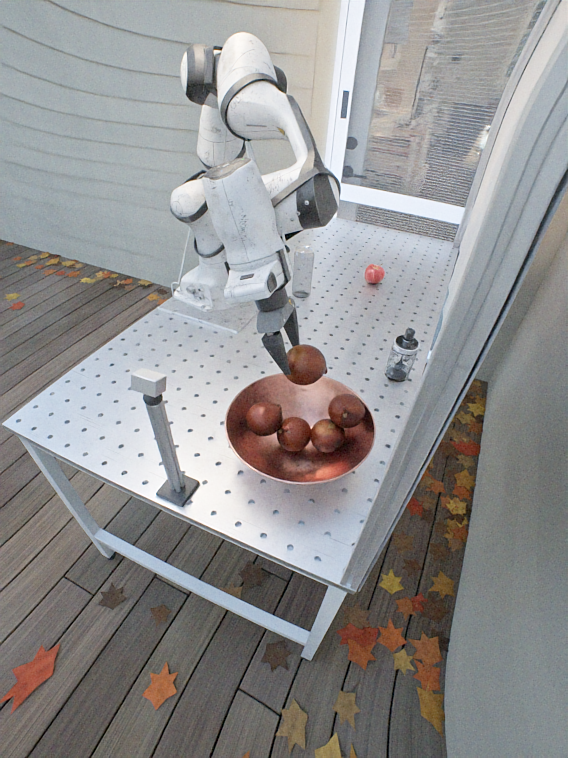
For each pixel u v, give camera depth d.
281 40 1.630
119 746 1.054
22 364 2.151
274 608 1.309
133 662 1.158
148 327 1.162
